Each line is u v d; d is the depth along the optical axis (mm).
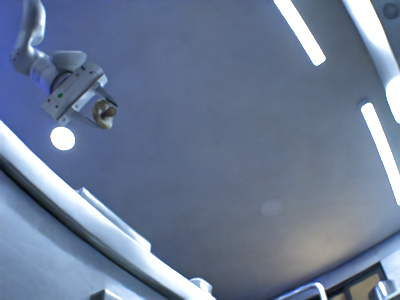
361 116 2257
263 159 2442
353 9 1564
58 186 350
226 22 1908
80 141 2332
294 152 2415
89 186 2554
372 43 1630
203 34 1948
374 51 1684
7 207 284
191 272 3153
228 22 1908
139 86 2122
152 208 2680
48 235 312
